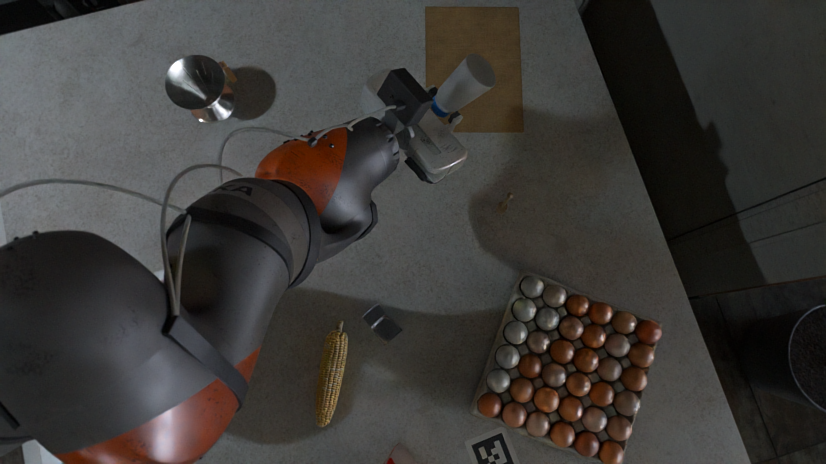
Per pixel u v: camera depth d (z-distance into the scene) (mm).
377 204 1088
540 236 1082
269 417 1008
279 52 1146
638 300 1061
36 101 1116
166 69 1135
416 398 1019
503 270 1067
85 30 1148
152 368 383
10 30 1320
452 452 1002
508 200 1012
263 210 542
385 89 726
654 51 1581
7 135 1102
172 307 409
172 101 1026
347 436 1004
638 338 1000
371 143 745
